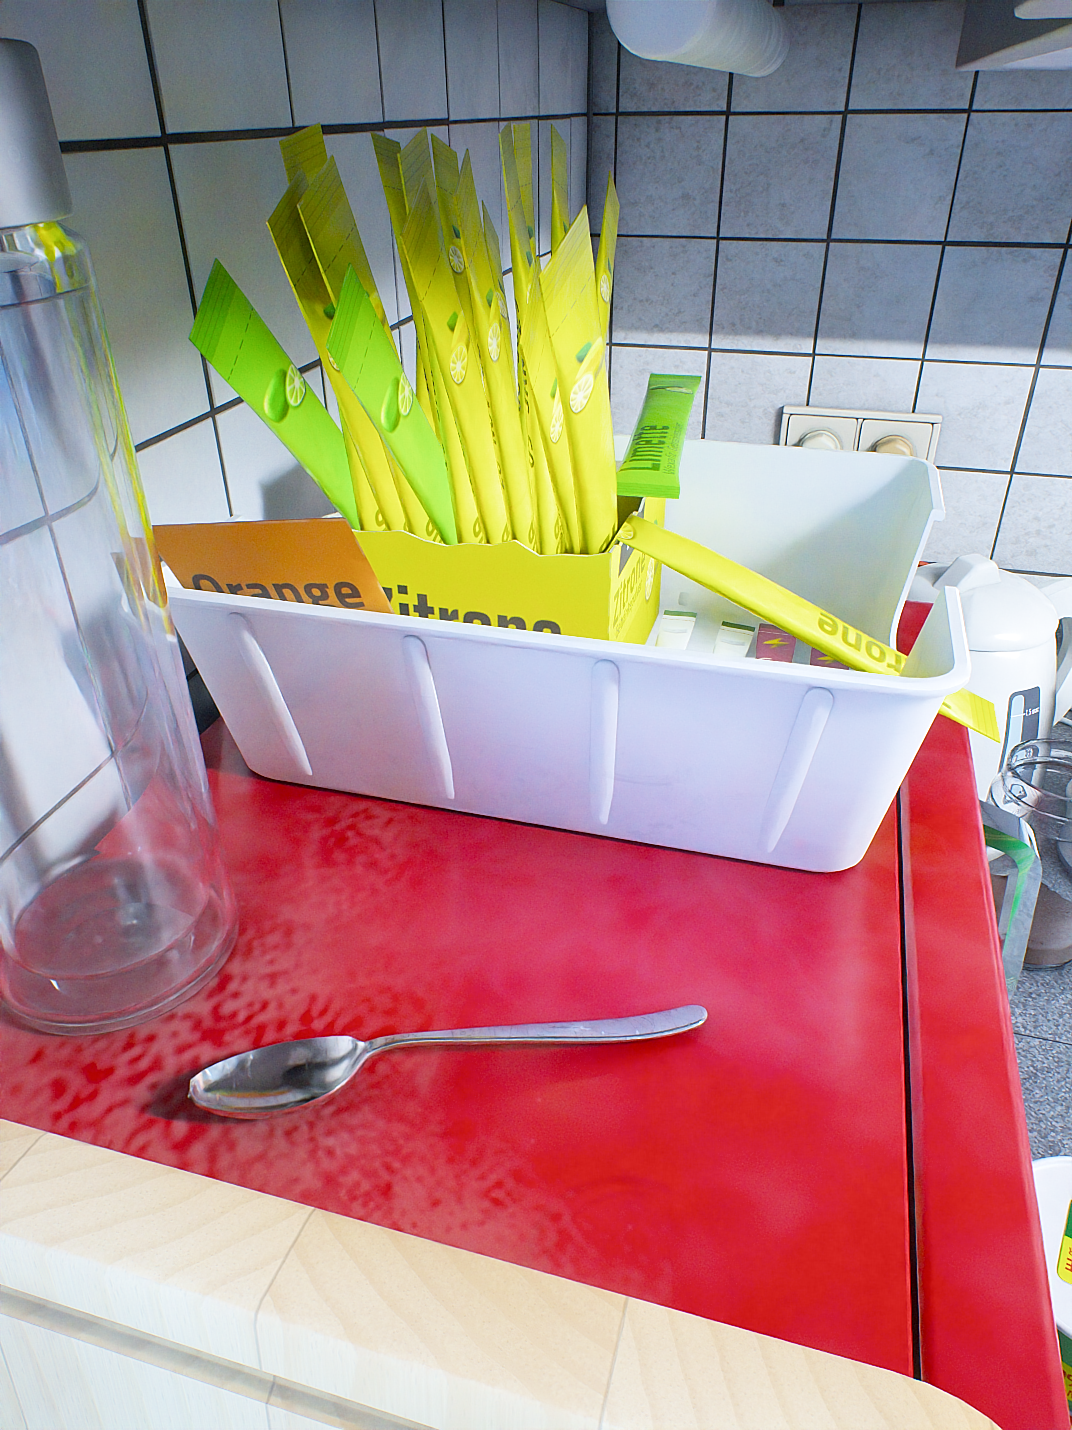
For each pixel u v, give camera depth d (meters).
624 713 0.307
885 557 0.452
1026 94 0.832
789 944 0.304
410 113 0.572
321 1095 0.253
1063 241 0.877
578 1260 0.222
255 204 0.438
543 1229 0.228
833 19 0.843
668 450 0.420
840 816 0.310
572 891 0.326
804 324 0.969
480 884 0.329
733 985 0.291
